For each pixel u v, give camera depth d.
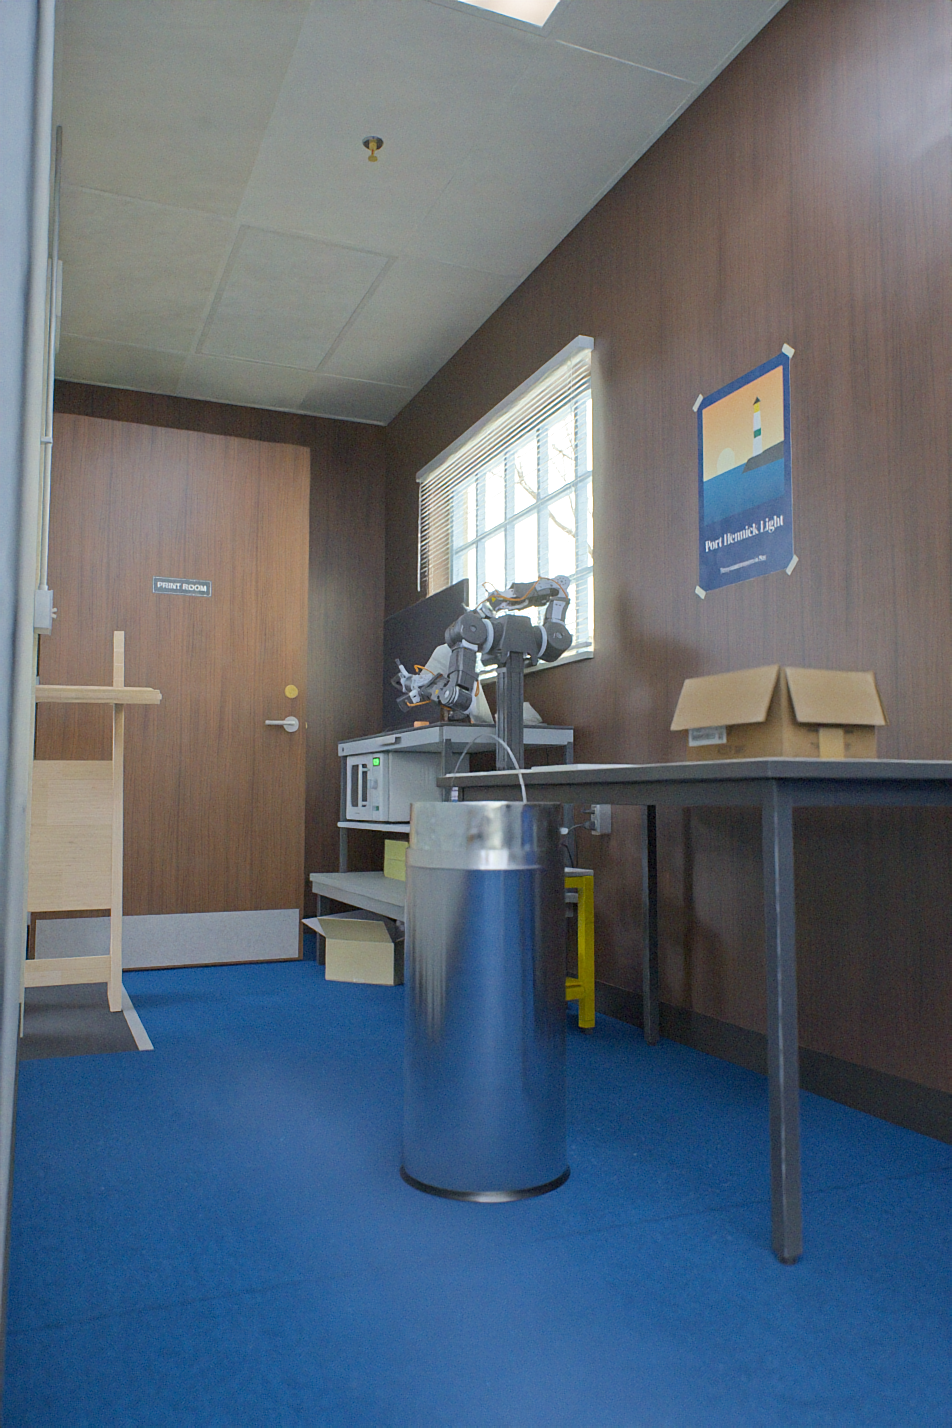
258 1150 2.073
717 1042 2.824
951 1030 2.121
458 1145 1.826
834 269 2.513
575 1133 2.180
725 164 2.936
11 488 0.674
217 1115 2.303
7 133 0.690
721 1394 1.223
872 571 2.365
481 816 1.874
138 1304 1.440
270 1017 3.340
